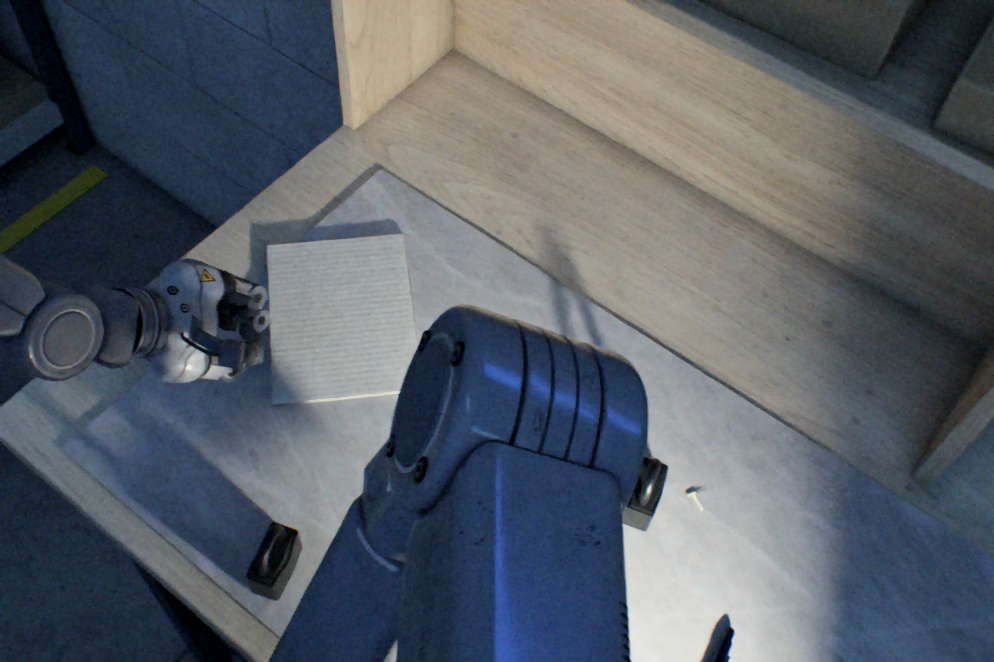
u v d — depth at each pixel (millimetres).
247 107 1828
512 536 396
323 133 1717
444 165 1217
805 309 1118
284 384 1033
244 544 943
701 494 988
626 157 1235
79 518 1900
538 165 1222
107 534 966
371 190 1187
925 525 978
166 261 2236
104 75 2135
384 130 1245
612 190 1204
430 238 1151
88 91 2247
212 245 1138
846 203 1084
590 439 435
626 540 959
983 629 924
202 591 920
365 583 537
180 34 1807
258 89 1759
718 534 966
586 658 381
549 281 1124
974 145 736
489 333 436
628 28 1116
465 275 1124
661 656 900
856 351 1090
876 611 930
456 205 1183
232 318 961
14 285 726
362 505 533
